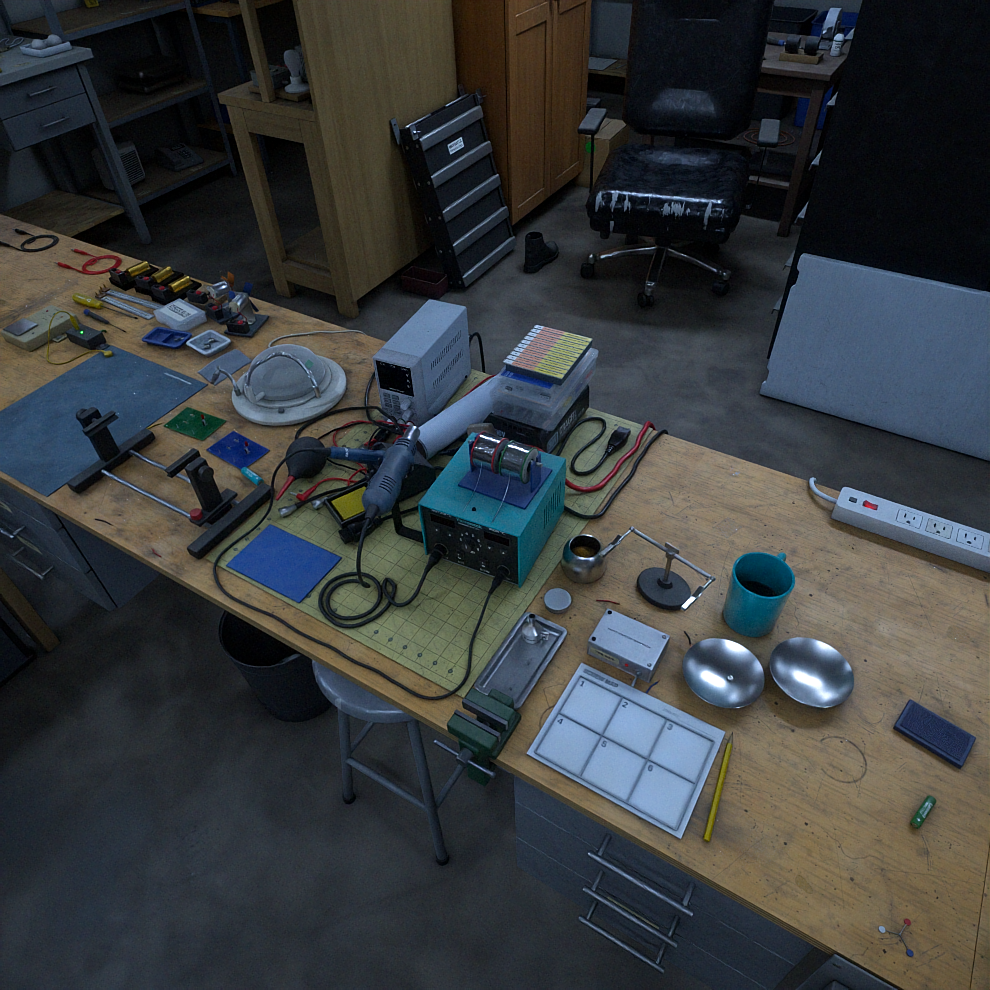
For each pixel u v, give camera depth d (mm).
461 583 1099
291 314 1672
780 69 3238
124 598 1624
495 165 3497
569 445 1312
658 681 972
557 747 910
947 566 1093
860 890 787
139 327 1655
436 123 3109
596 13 5310
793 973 1466
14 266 1889
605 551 1021
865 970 741
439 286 3343
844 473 2474
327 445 1340
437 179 3137
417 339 1292
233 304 1575
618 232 3036
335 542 1167
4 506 1513
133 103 3928
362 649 1026
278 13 4842
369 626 1049
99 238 3964
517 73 3244
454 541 1082
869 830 830
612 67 5234
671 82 3155
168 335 1604
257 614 1075
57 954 1536
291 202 4210
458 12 3130
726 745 903
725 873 803
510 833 1678
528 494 1052
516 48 3171
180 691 1971
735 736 915
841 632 1017
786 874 801
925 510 2341
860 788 864
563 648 1015
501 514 1031
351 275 3135
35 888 1630
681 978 1467
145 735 1883
